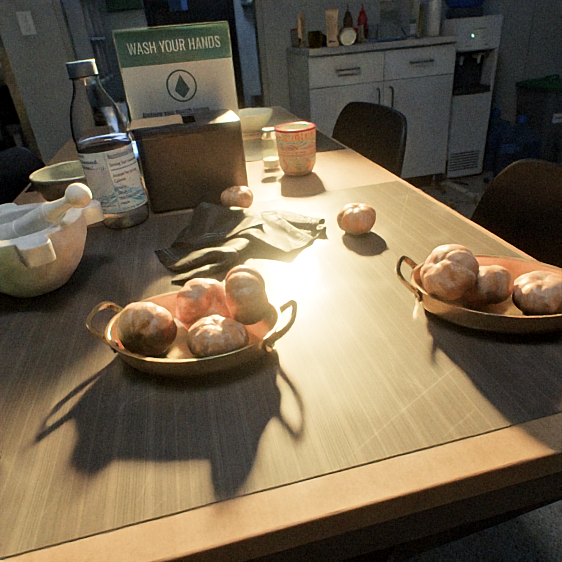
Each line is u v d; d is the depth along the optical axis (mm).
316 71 2551
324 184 937
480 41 2789
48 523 317
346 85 2628
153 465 354
